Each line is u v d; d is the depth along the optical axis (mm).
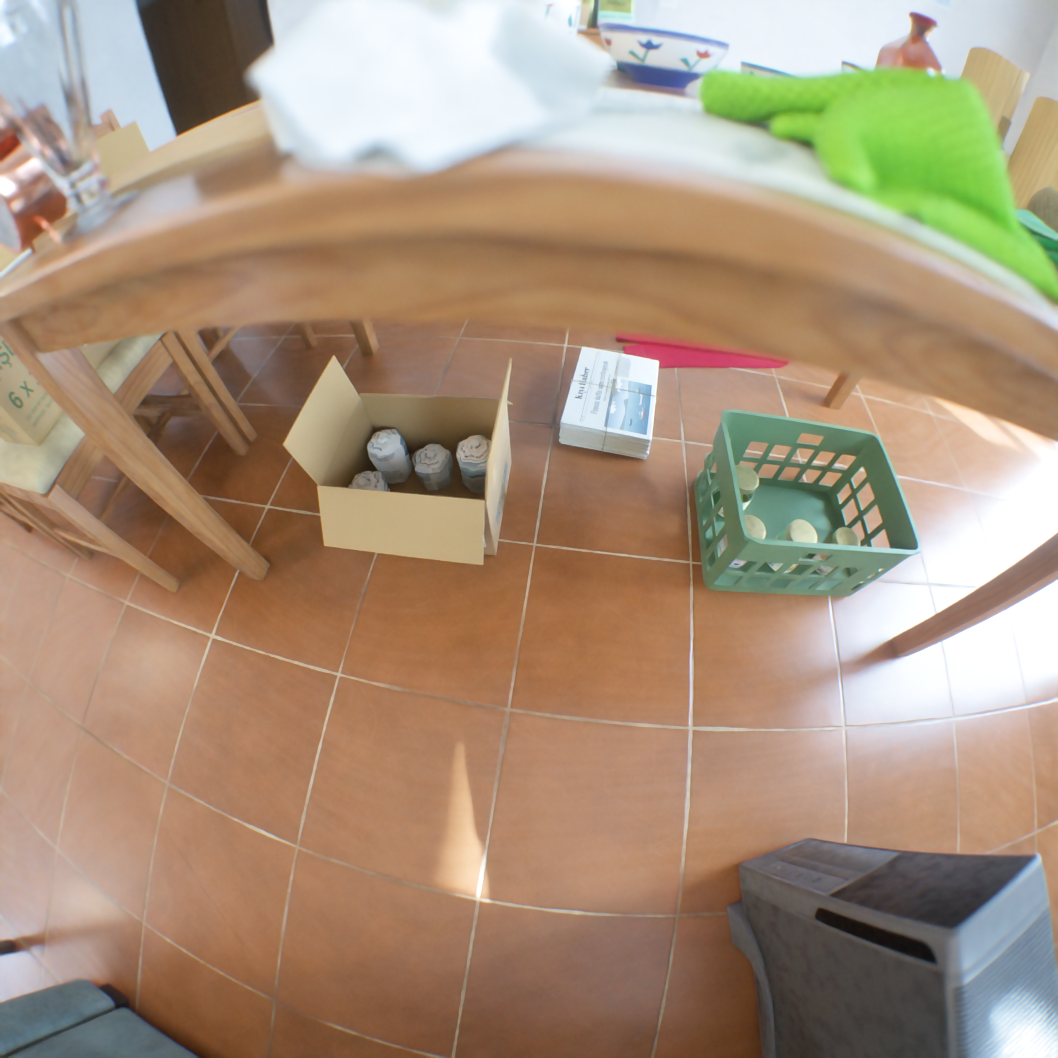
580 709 713
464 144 130
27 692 615
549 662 759
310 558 866
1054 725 570
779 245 133
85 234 172
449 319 257
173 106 2286
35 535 872
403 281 236
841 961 255
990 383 206
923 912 198
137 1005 290
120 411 440
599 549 883
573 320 247
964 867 225
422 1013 412
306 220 147
